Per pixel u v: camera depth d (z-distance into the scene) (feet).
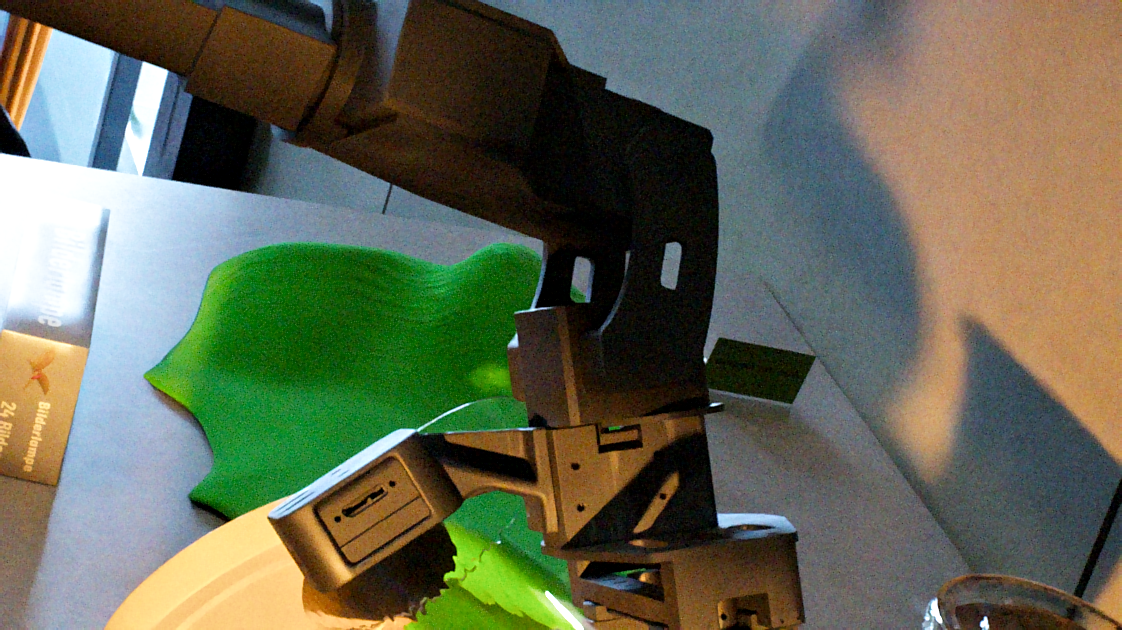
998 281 5.071
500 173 2.572
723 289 5.856
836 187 5.721
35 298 4.354
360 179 8.747
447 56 2.505
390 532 2.632
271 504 3.517
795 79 5.967
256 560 3.493
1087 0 4.914
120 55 10.712
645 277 2.652
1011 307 5.016
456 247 5.651
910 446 5.289
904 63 5.520
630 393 2.687
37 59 11.594
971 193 5.205
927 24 5.453
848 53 5.752
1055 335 4.865
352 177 8.828
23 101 11.669
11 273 4.970
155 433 4.591
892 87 5.553
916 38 5.487
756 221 6.051
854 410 5.485
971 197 5.203
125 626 3.529
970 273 5.169
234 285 4.941
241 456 4.553
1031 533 4.849
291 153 9.517
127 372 4.756
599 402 2.670
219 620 3.572
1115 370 4.675
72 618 4.020
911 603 4.813
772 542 2.516
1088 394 4.742
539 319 2.690
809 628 4.628
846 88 5.739
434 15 2.502
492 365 4.985
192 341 4.861
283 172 9.577
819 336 5.701
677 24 6.597
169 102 10.187
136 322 4.937
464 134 2.514
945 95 5.348
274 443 4.608
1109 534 4.623
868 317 5.516
